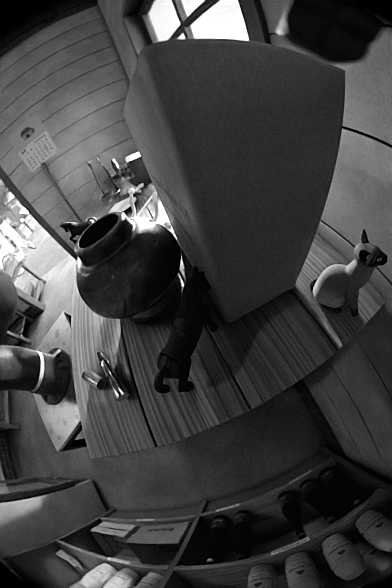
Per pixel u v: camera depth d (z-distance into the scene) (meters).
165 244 0.197
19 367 0.274
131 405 0.203
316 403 0.641
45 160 0.711
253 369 0.199
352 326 0.191
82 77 0.337
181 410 0.190
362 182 0.144
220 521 0.380
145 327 0.262
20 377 0.268
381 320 0.213
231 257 0.125
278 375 0.188
